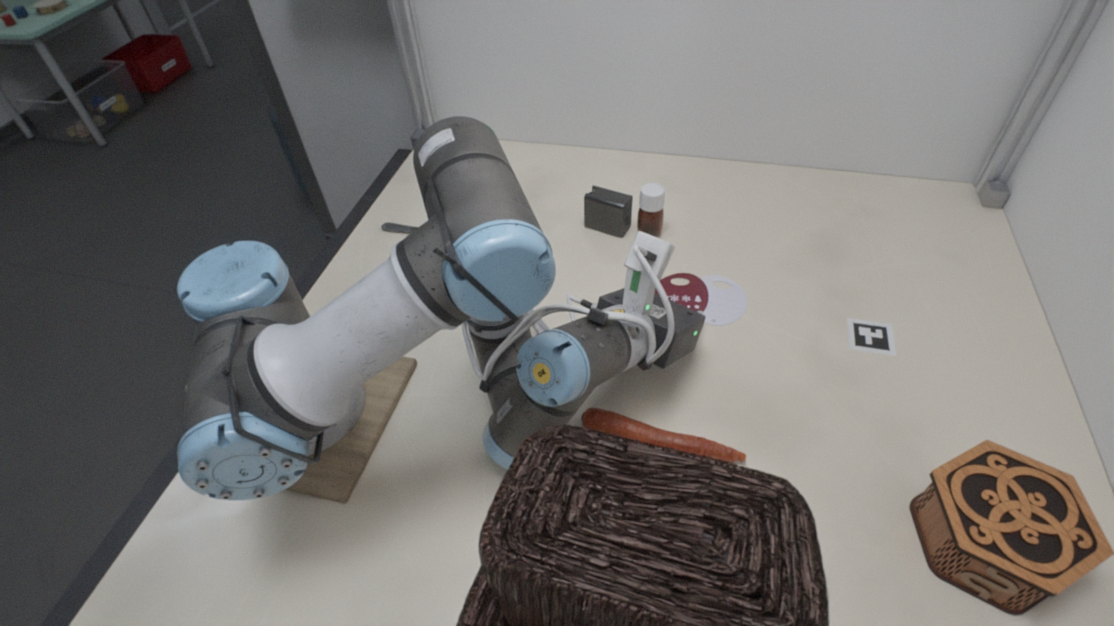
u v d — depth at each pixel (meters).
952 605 0.506
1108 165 0.639
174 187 2.314
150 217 2.188
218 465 0.434
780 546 0.299
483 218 0.390
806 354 0.698
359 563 0.561
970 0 0.734
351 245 0.882
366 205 0.952
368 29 1.389
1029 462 0.526
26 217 2.241
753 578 0.286
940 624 0.496
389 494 0.608
